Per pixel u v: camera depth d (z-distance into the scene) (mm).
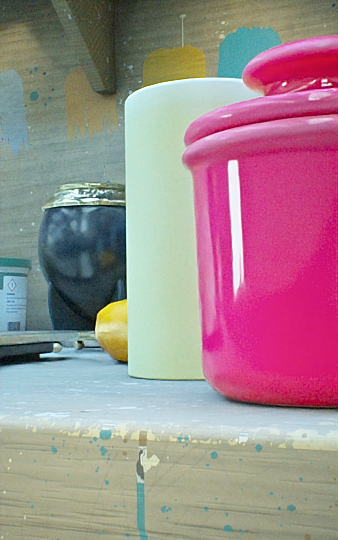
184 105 345
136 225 359
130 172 365
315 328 226
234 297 241
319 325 225
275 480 193
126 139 372
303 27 811
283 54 252
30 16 956
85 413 233
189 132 260
